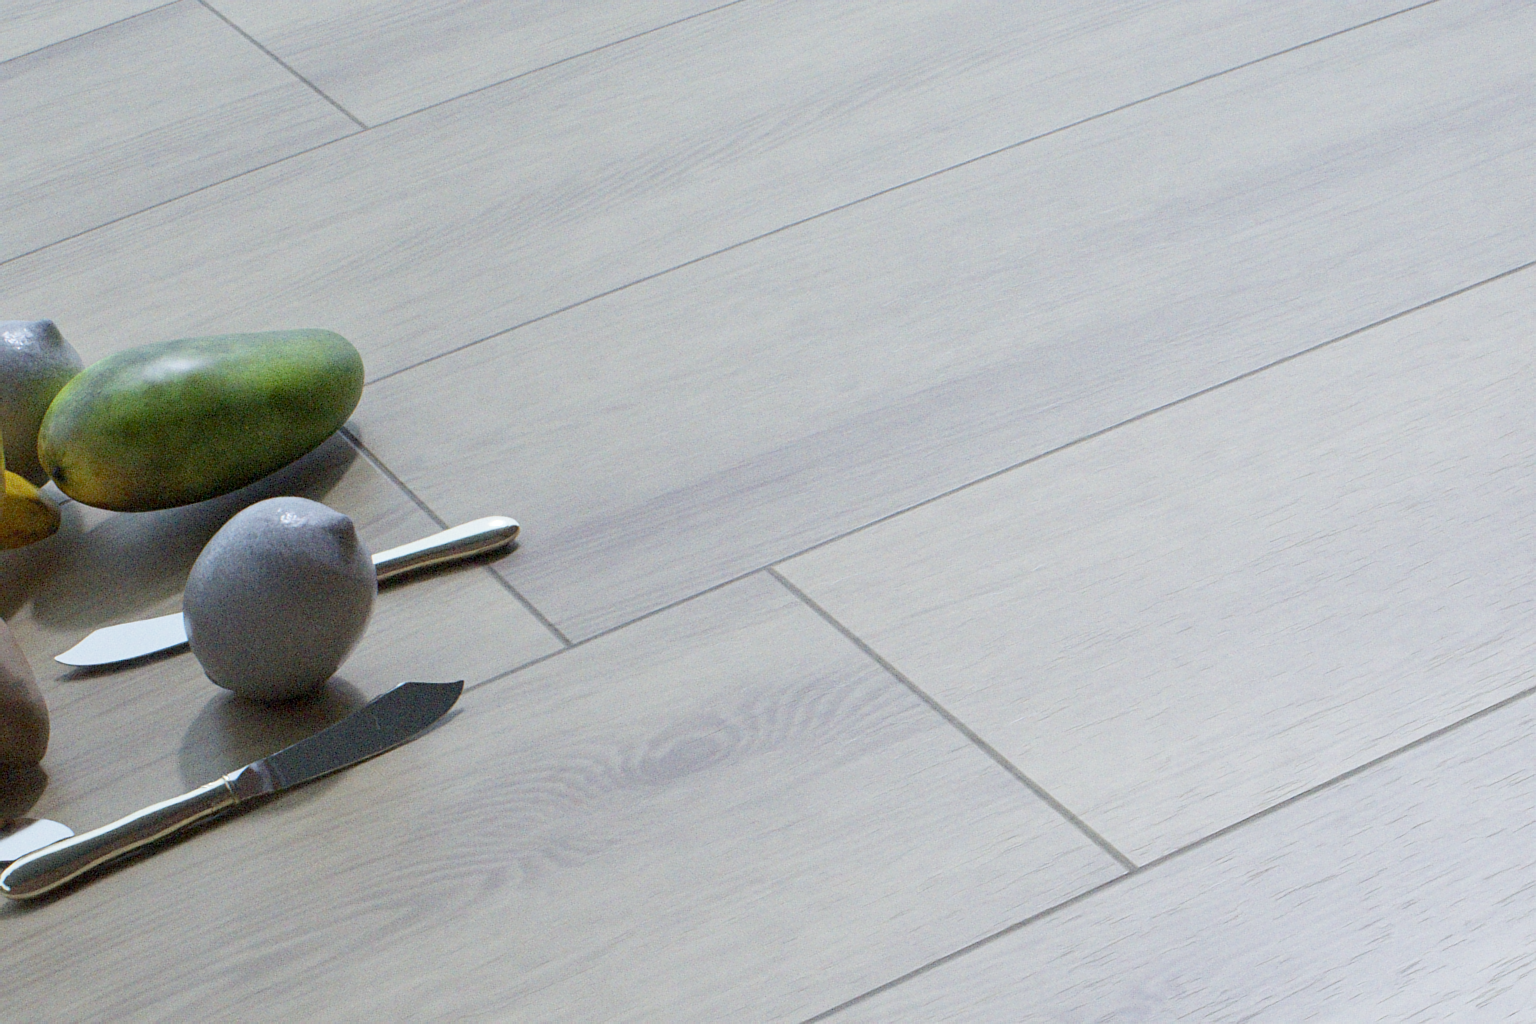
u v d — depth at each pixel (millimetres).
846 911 1198
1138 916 1186
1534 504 1375
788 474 1431
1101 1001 1152
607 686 1317
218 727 1314
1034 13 1784
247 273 1619
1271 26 1751
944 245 1583
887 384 1485
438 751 1291
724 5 1824
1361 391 1453
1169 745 1263
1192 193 1607
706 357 1516
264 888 1230
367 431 1487
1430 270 1533
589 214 1637
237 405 1416
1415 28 1738
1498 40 1720
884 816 1240
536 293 1577
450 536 1393
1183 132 1659
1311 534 1368
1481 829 1212
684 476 1436
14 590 1406
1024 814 1236
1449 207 1580
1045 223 1593
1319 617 1322
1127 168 1633
